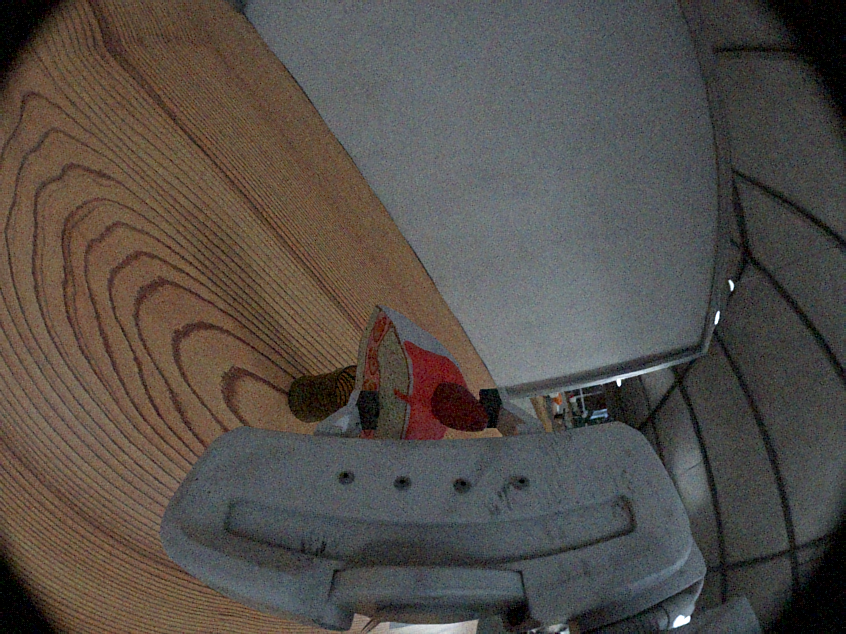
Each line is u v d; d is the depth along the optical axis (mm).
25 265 99
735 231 1731
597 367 1033
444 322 919
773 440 1093
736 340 1926
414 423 141
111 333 189
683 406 2970
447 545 65
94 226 176
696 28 183
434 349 165
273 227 425
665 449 3250
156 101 236
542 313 918
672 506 55
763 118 544
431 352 159
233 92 372
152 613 101
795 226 720
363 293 596
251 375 336
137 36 169
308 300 460
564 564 51
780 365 1176
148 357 223
